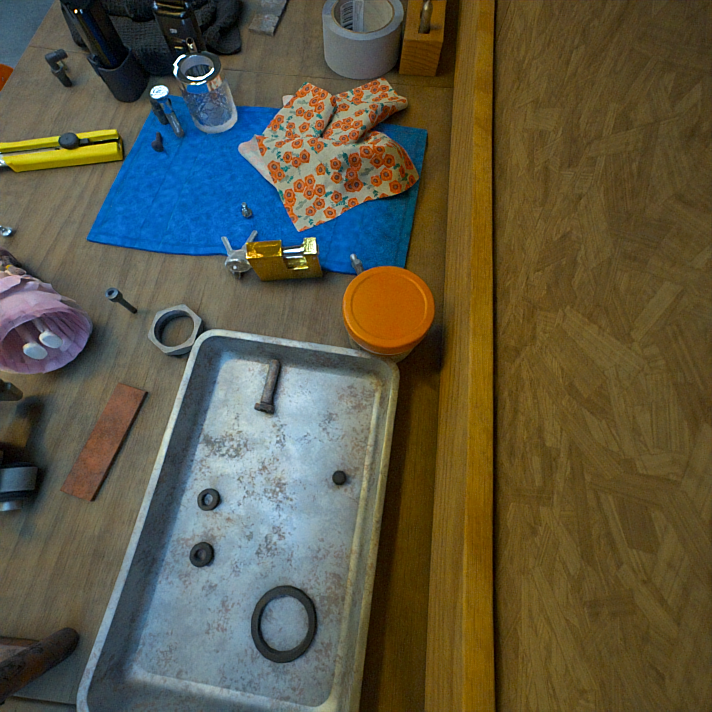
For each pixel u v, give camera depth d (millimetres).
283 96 446
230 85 483
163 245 393
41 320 323
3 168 435
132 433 329
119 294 338
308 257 336
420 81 483
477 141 326
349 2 477
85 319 368
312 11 533
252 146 419
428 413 334
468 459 234
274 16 522
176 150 440
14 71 490
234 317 368
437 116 462
